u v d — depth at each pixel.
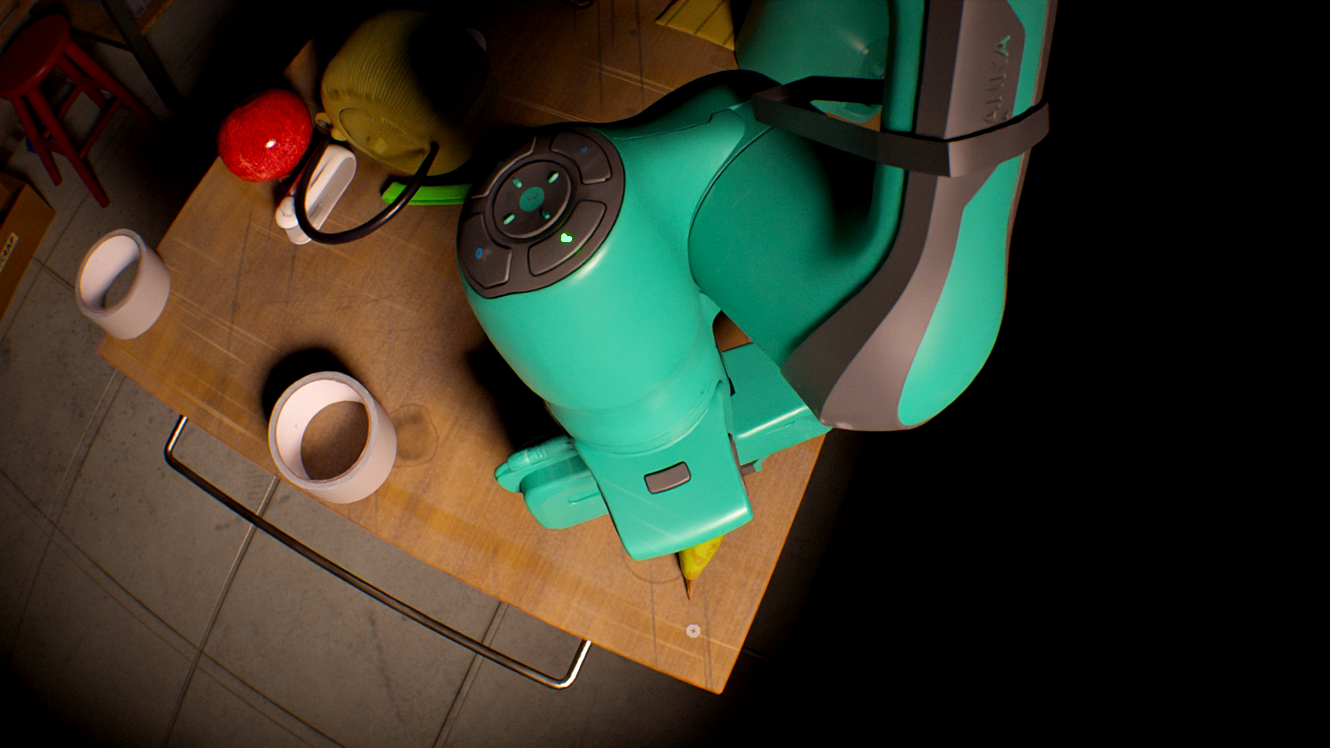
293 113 0.603
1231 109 1.940
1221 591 0.815
